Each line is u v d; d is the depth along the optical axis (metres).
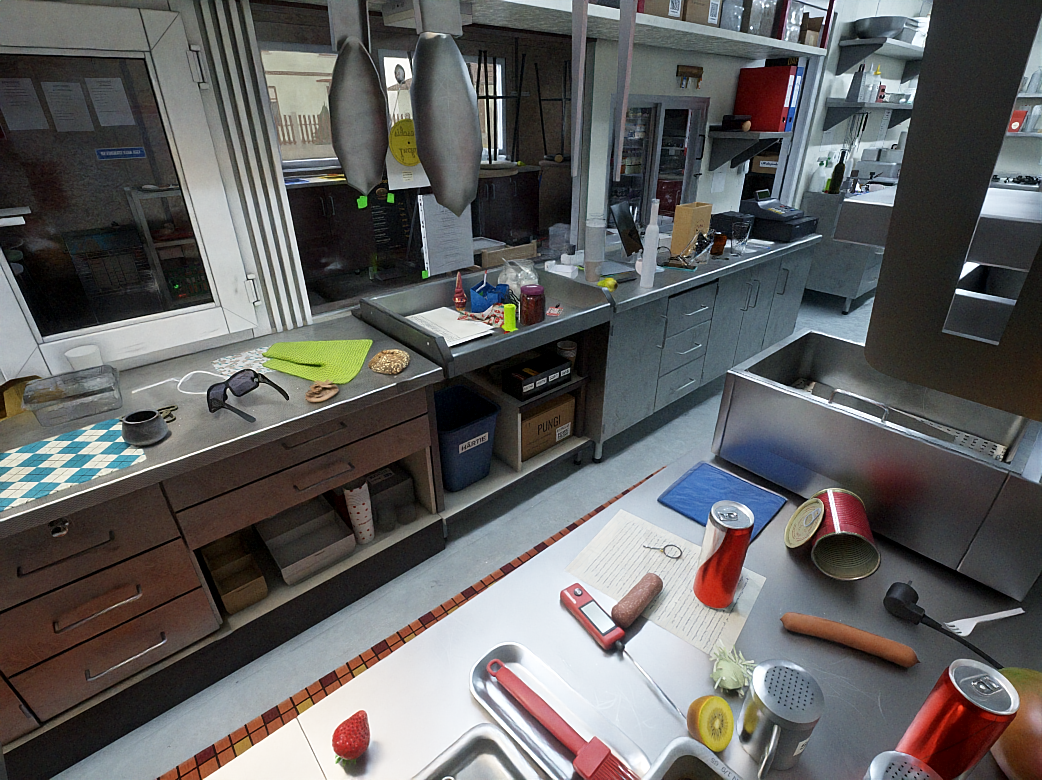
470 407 2.063
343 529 1.708
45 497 0.974
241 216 1.521
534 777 0.530
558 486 2.216
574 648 0.682
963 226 0.093
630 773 0.538
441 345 1.480
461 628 0.709
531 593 0.761
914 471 0.776
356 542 1.724
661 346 2.282
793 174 3.857
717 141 2.950
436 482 1.789
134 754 1.278
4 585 1.044
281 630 1.534
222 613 1.476
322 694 1.415
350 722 0.554
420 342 1.552
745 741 0.566
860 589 0.763
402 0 1.391
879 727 0.589
